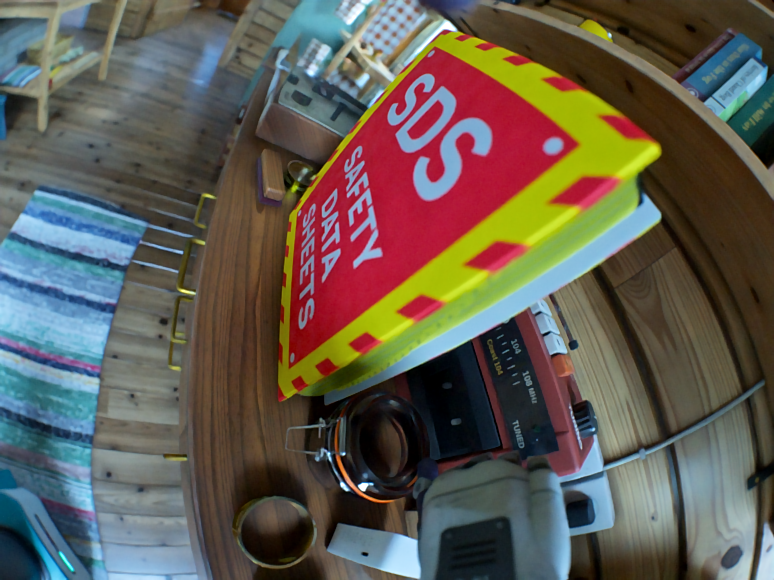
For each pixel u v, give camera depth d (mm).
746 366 133
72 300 558
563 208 86
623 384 279
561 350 227
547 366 207
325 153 467
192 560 449
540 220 93
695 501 134
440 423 301
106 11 811
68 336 511
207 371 210
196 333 219
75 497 315
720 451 132
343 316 185
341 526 194
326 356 189
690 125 122
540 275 131
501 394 232
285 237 356
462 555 81
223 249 281
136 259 797
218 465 175
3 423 223
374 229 185
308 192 338
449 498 119
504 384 233
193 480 155
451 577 73
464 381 292
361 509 228
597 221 95
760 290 100
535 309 245
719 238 161
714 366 176
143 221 868
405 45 995
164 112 1175
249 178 363
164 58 1372
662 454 204
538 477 107
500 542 80
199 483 156
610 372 298
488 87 132
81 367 511
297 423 241
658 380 240
